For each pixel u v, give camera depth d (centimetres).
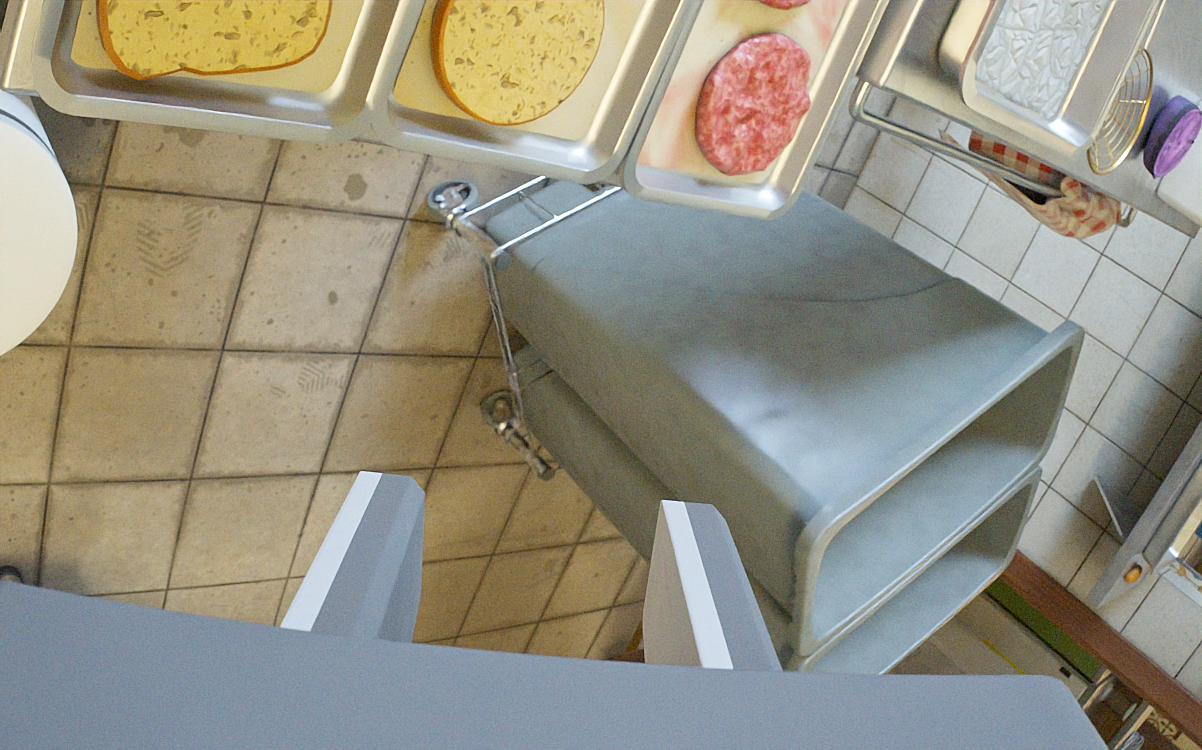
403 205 162.5
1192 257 178.0
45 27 36.7
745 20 62.9
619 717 7.2
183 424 158.3
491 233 157.4
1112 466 189.1
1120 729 366.4
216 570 179.0
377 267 166.0
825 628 127.6
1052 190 109.9
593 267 146.0
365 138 52.0
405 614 12.7
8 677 6.5
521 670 7.6
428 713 7.0
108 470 153.4
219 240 145.3
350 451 184.1
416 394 186.6
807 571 111.6
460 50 50.1
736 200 69.4
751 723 7.3
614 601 270.0
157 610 7.6
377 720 6.9
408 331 177.4
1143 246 185.3
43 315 89.6
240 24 42.7
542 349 159.4
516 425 208.0
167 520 166.1
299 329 162.9
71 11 38.6
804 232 147.7
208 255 145.4
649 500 153.7
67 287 133.3
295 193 149.2
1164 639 178.8
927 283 137.7
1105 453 190.3
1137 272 186.2
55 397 140.7
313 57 47.2
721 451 122.6
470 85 51.6
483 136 55.3
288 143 143.9
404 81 51.1
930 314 132.0
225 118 44.2
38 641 6.9
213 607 183.3
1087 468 193.0
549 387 171.7
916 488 142.2
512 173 172.5
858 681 7.9
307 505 184.6
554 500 229.4
